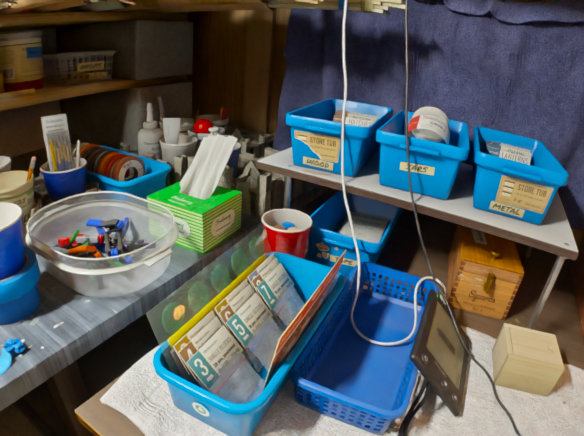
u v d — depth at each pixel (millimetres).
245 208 737
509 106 699
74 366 508
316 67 898
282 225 617
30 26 753
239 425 348
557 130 653
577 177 680
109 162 732
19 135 993
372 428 374
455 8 667
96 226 576
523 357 417
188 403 370
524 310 593
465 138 572
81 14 701
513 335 454
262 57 1060
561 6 563
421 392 382
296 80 923
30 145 1034
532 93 665
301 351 401
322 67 847
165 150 811
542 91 651
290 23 863
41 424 814
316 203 1123
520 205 492
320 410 398
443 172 527
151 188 736
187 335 389
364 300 593
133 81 883
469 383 446
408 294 625
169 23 882
